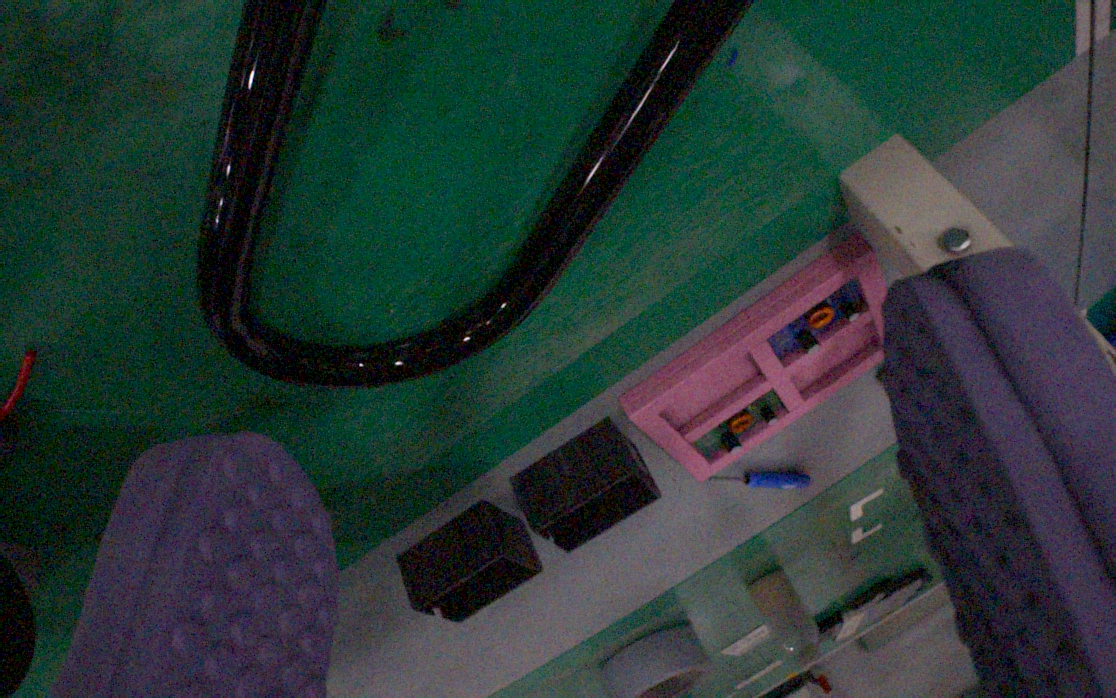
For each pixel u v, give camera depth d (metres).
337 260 0.324
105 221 0.269
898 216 0.375
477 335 0.351
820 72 0.345
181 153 0.263
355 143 0.288
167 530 0.063
